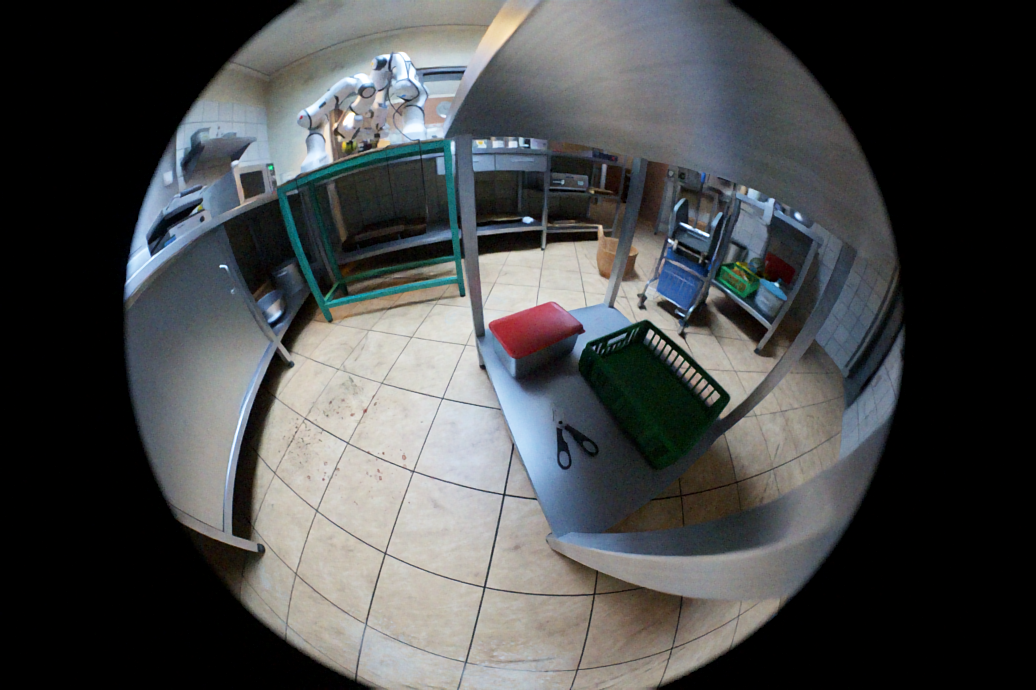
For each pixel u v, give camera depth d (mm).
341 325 1155
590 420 556
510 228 1752
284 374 819
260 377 581
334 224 1615
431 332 1116
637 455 466
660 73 64
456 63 1085
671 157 380
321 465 533
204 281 286
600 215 3527
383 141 1295
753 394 373
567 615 245
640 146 364
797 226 489
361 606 186
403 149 755
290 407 684
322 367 891
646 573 76
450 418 756
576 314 921
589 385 647
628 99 128
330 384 819
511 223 1884
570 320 703
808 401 572
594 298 1379
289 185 614
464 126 315
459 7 485
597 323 877
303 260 881
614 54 59
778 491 323
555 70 97
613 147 477
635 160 582
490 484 581
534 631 208
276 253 1293
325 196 1413
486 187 2039
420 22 587
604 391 614
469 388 863
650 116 157
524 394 626
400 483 553
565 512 376
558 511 379
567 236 2377
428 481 572
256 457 442
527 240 2217
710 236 752
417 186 1794
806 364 799
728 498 414
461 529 464
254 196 628
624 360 706
